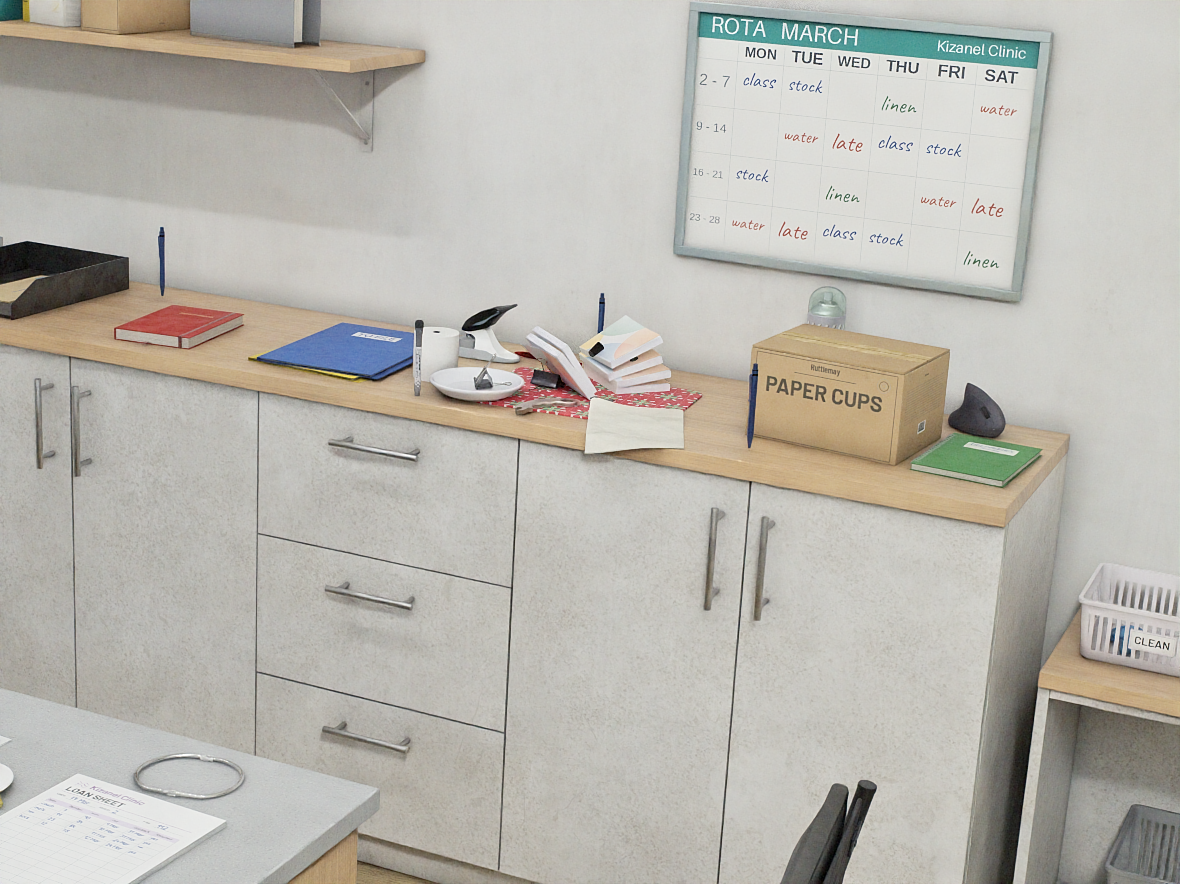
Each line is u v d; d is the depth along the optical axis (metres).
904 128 3.348
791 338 3.247
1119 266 3.263
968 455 3.149
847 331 3.319
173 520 3.598
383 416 3.361
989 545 2.973
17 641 3.824
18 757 2.342
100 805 2.224
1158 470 3.315
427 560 3.392
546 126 3.628
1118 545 3.373
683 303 3.599
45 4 3.749
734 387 3.520
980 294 3.351
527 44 3.605
